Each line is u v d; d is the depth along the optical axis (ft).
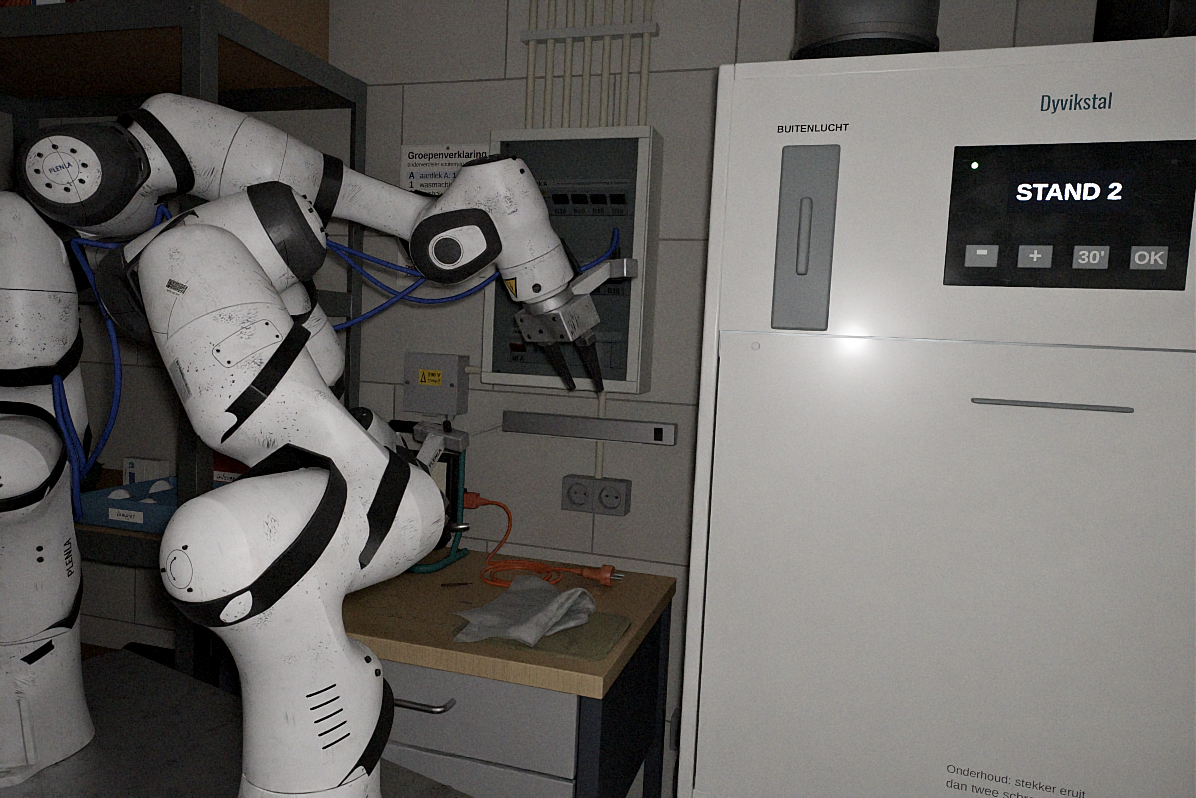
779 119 2.870
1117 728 2.665
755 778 3.023
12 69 5.401
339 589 2.071
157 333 2.234
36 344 2.914
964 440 2.750
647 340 4.763
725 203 2.945
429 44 5.252
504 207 3.206
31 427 2.867
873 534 2.852
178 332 2.185
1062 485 2.671
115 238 3.261
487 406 5.271
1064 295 2.640
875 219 2.795
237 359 2.159
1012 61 2.649
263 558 1.865
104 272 2.516
